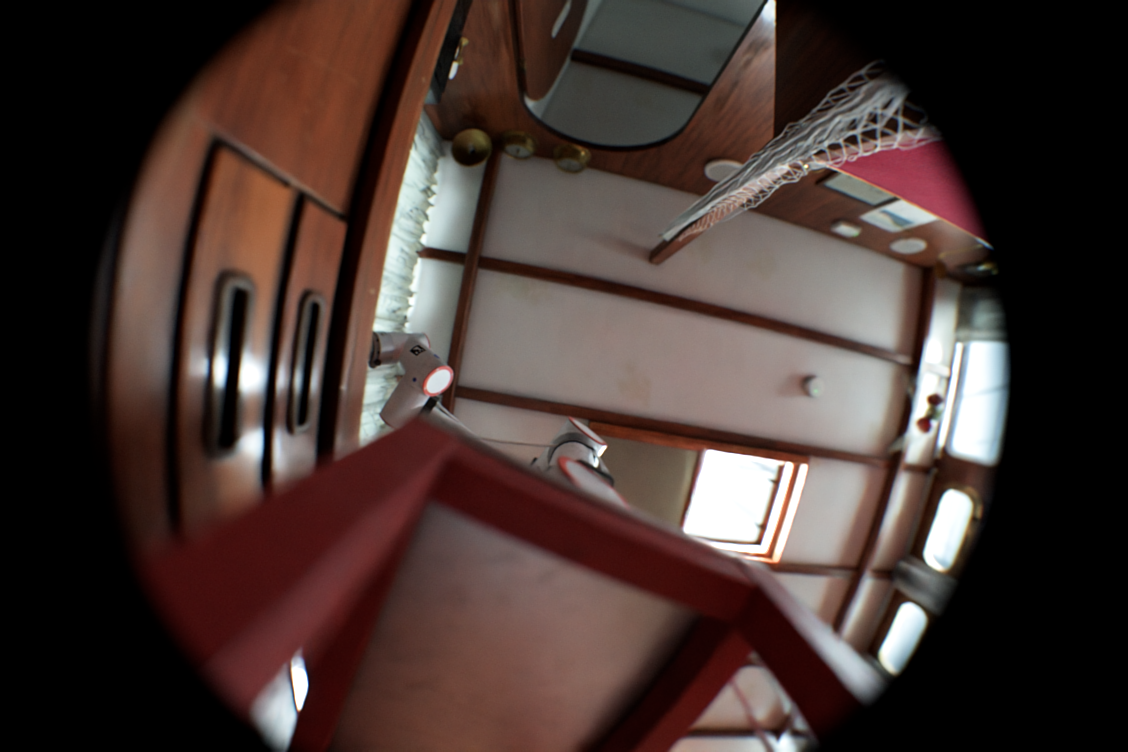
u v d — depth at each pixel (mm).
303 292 288
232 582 64
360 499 123
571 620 256
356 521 110
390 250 1103
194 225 174
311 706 226
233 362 229
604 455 1423
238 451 230
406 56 332
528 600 255
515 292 1401
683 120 1377
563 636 257
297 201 264
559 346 1432
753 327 1446
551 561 252
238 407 227
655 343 1448
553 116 1348
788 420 1467
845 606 1455
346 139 299
